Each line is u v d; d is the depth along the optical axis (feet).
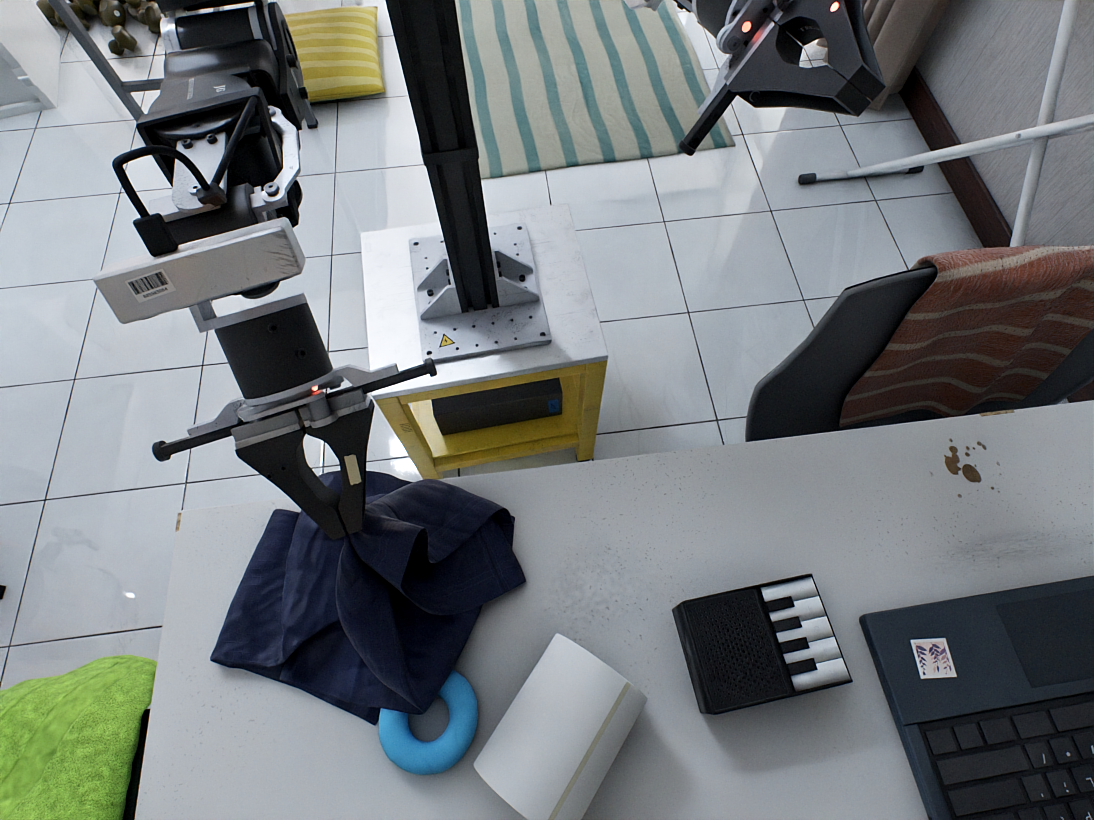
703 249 5.320
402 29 1.813
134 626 3.981
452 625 1.570
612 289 5.138
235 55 1.358
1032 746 1.480
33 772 1.978
